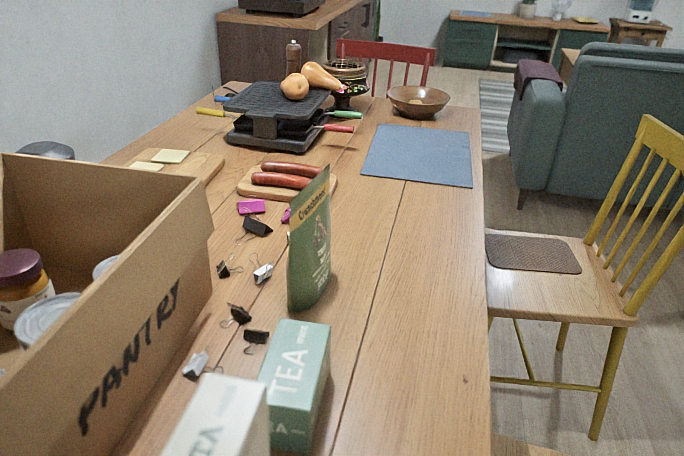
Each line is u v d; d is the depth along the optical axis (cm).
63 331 42.4
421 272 84.4
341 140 134.1
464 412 60.4
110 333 48.5
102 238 75.5
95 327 46.4
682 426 150.0
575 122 229.2
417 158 124.8
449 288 81.0
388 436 57.1
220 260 84.8
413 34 551.7
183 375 63.3
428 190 110.9
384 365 66.2
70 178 70.8
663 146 124.3
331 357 67.0
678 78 210.6
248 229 92.5
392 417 59.3
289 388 53.1
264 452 41.5
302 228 68.6
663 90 214.0
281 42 247.9
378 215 100.4
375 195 107.7
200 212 66.5
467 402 61.7
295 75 125.3
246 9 250.7
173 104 226.0
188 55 232.1
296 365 55.9
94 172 69.5
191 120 142.1
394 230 95.7
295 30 243.4
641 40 505.1
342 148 129.3
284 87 125.9
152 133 132.4
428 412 60.1
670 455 141.4
